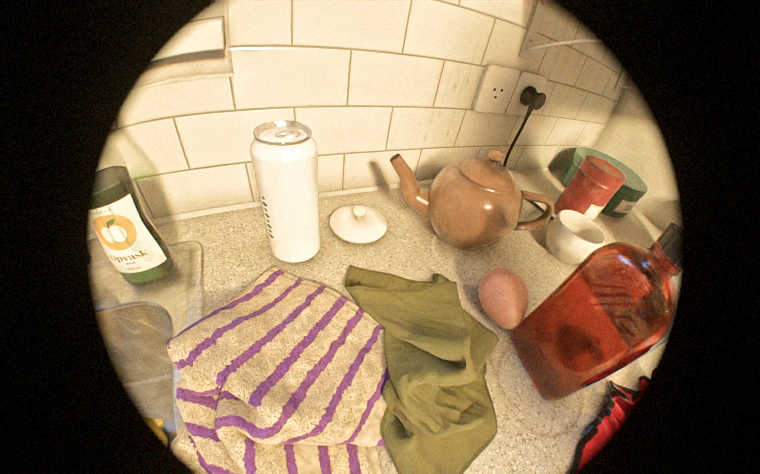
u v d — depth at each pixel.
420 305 0.317
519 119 0.522
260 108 0.316
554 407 0.254
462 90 0.420
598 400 0.262
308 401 0.199
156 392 0.343
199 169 0.334
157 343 0.312
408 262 0.372
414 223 0.437
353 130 0.394
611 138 0.673
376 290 0.316
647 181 0.608
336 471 0.189
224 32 0.248
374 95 0.368
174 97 0.261
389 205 0.462
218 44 0.231
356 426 0.204
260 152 0.229
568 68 0.470
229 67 0.274
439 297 0.321
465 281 0.364
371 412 0.221
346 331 0.274
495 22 0.351
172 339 0.184
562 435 0.233
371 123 0.398
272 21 0.253
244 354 0.198
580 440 0.225
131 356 0.304
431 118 0.436
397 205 0.466
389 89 0.370
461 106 0.442
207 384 0.184
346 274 0.340
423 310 0.311
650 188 0.604
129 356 0.302
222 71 0.273
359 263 0.357
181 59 0.242
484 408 0.241
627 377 0.286
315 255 0.355
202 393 0.181
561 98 0.526
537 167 0.679
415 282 0.346
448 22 0.329
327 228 0.396
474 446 0.220
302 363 0.222
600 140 0.704
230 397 0.184
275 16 0.251
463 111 0.452
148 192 0.320
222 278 0.306
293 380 0.208
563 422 0.243
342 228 0.380
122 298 0.258
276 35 0.266
